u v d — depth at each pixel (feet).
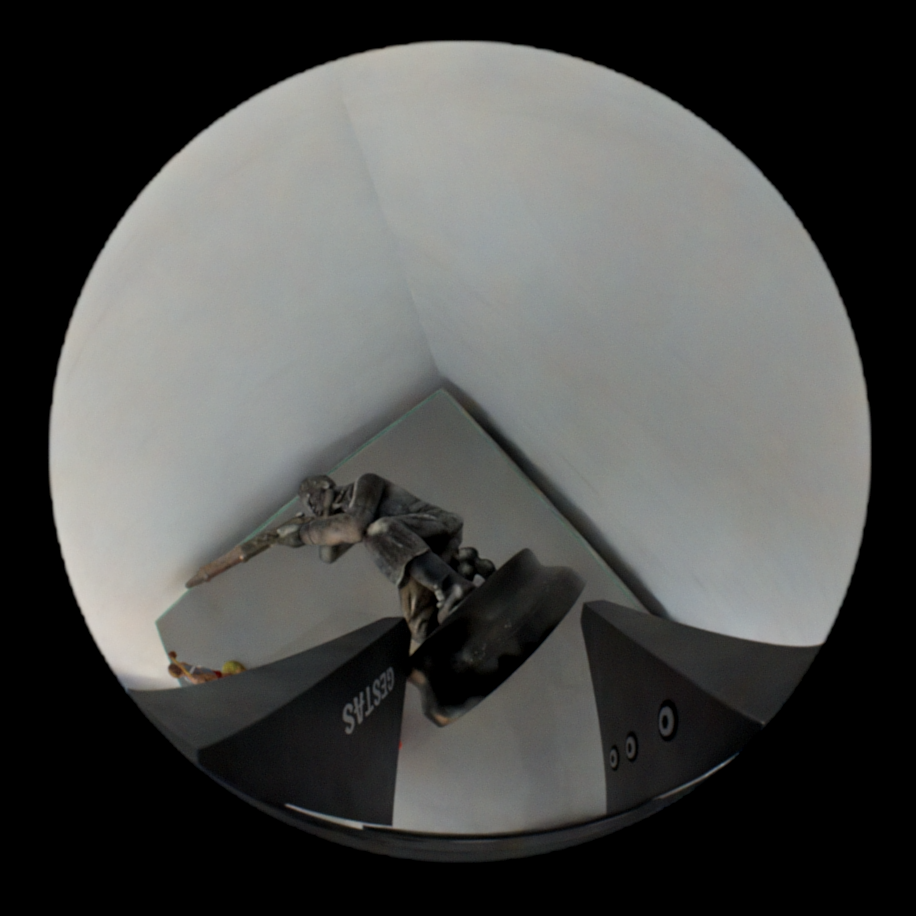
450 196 0.522
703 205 0.206
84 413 0.516
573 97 0.203
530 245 0.465
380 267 0.903
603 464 0.717
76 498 0.581
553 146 0.290
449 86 0.290
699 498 0.486
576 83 0.178
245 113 0.322
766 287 0.204
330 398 1.131
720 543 0.487
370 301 0.967
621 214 0.299
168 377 0.697
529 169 0.348
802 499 0.278
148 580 1.030
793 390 0.236
